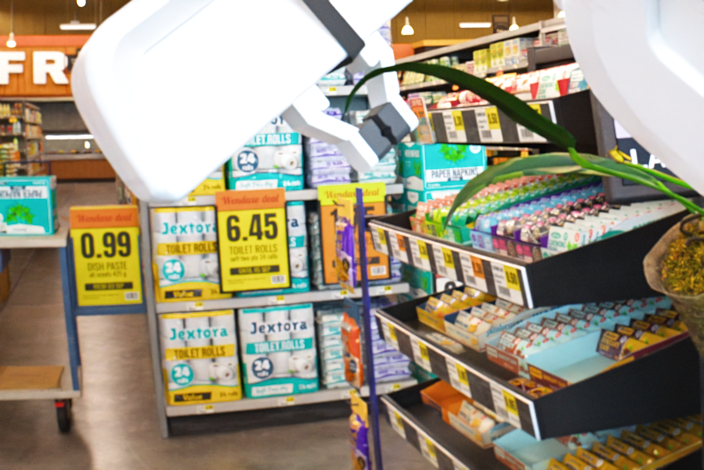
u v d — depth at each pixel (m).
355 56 0.412
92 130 0.368
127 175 0.360
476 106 1.240
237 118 0.374
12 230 3.660
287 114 0.408
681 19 0.123
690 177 0.138
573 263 1.022
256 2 0.395
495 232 1.256
